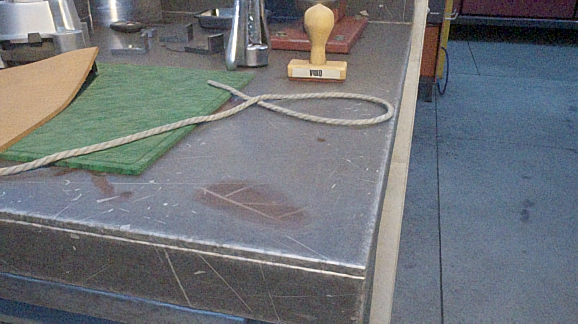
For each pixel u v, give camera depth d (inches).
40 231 10.73
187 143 14.29
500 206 80.77
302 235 9.97
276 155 13.58
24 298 12.34
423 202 81.71
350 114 16.76
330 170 12.74
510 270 65.30
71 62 18.40
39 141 13.86
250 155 13.56
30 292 12.19
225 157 13.42
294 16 35.62
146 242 10.13
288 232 10.06
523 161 97.10
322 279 9.37
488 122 117.33
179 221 10.41
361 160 13.33
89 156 12.96
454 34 222.54
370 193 11.63
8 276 12.16
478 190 85.79
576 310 58.47
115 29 30.26
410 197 83.22
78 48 20.94
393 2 33.58
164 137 14.23
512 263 66.70
